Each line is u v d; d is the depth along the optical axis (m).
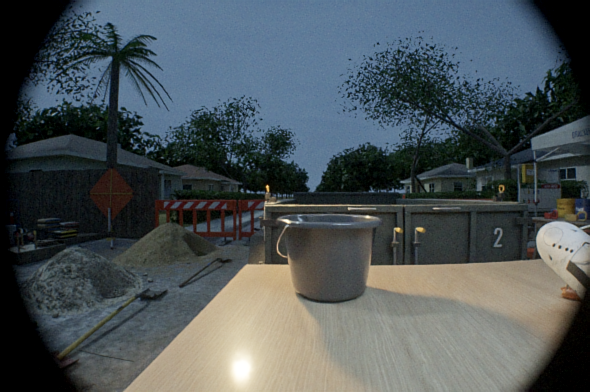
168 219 5.925
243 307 0.722
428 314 0.658
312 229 0.722
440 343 0.515
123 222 6.227
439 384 0.388
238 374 0.431
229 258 4.382
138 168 6.232
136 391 0.362
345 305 0.736
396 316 0.657
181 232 4.604
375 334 0.570
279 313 0.686
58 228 5.391
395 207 1.455
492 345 0.484
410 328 0.590
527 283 0.825
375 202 3.880
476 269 1.045
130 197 5.477
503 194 1.698
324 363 0.467
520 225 1.451
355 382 0.411
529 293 0.734
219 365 0.455
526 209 1.426
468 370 0.415
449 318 0.626
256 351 0.506
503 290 0.785
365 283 0.796
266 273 1.051
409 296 0.790
